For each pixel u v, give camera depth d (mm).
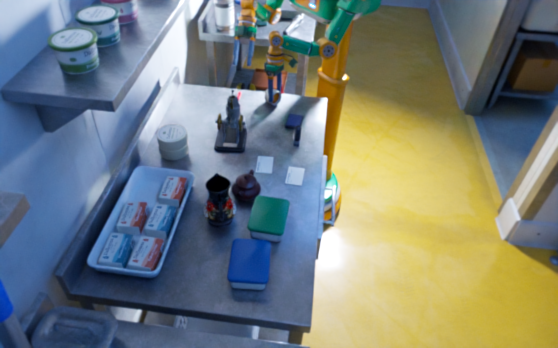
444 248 2374
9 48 917
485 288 2197
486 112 3331
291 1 1780
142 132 1519
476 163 2896
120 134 1508
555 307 2130
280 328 1123
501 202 2640
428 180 2763
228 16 2149
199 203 1390
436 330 2025
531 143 3069
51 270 1169
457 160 2912
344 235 2419
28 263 1064
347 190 2676
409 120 3227
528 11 2878
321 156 1575
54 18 1061
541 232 2332
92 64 950
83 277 1180
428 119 3243
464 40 3519
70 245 1254
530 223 2305
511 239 2397
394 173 2801
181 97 1821
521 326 2052
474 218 2539
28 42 975
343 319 2051
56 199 1156
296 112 1768
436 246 2382
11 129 951
